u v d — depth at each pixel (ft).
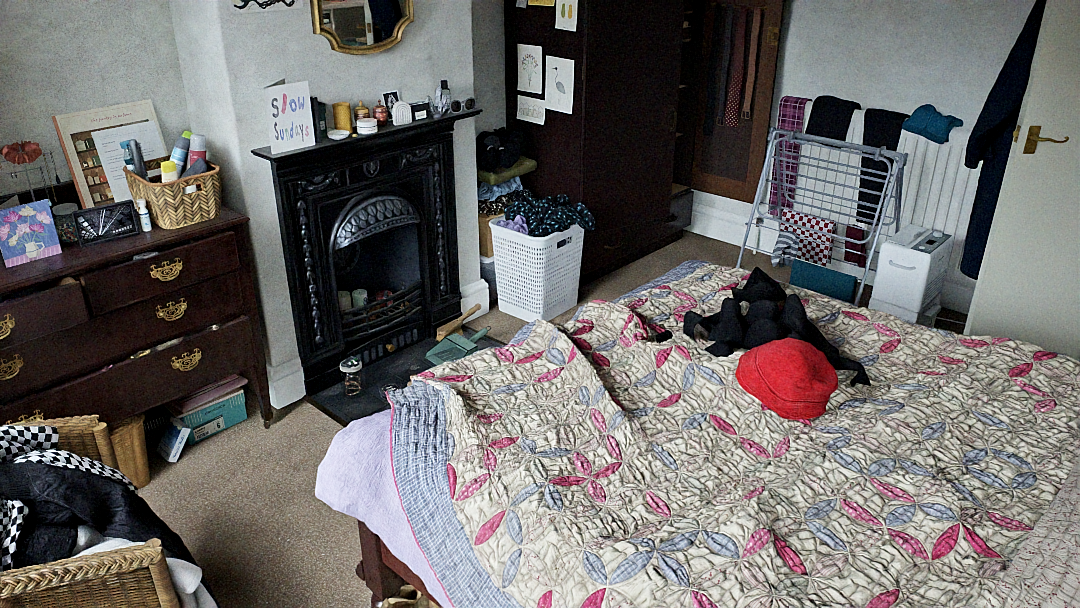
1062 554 4.562
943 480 5.304
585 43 11.285
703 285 8.511
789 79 13.184
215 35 8.156
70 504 5.108
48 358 7.424
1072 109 8.727
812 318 7.908
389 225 10.098
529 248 11.848
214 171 8.192
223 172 9.041
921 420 6.027
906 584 4.577
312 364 10.129
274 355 9.804
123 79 8.531
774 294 7.802
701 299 8.278
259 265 9.270
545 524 5.181
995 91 9.106
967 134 11.296
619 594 4.619
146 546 5.034
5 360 7.141
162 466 8.956
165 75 8.849
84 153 8.337
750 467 5.782
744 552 4.722
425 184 10.672
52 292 7.097
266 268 9.351
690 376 6.740
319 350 10.173
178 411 9.138
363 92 9.598
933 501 5.148
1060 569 4.451
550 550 5.031
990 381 6.550
